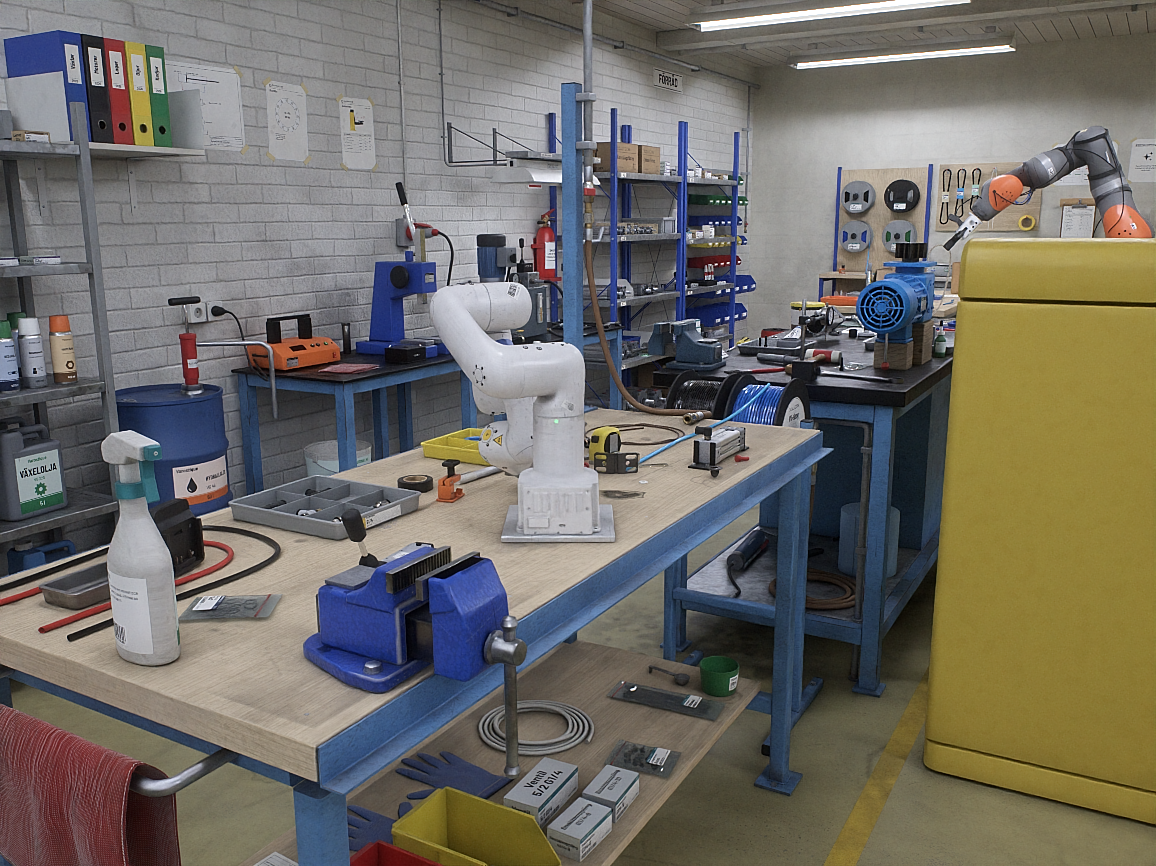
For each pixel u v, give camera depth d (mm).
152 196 3598
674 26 6679
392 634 1041
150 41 3529
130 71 3152
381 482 1847
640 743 2153
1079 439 2177
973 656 2366
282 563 1414
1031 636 2295
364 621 1059
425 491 1772
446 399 5232
